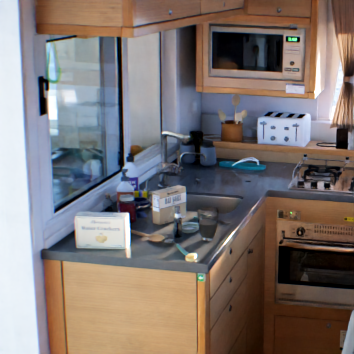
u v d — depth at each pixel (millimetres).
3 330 2970
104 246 3005
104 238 2997
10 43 2656
